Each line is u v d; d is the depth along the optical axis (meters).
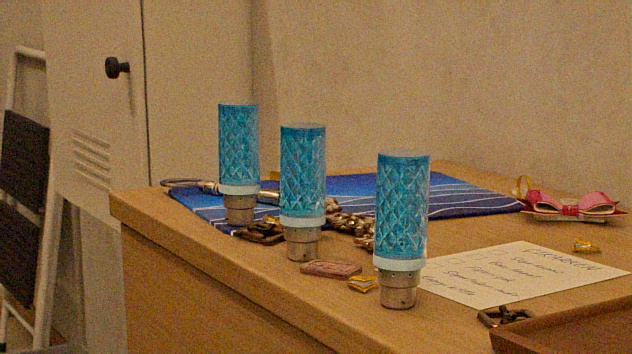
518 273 0.687
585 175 0.933
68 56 1.624
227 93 1.458
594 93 0.906
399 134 1.177
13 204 2.606
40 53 2.306
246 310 0.714
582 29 0.906
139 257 0.888
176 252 0.797
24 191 2.363
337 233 0.783
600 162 0.915
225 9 1.415
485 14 1.013
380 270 0.604
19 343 2.786
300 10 1.321
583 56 0.910
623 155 0.890
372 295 0.635
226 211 0.783
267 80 1.432
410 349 0.545
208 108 1.450
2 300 2.682
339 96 1.275
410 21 1.122
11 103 2.545
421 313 0.603
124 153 1.476
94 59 1.519
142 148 1.419
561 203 0.832
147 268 0.875
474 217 0.844
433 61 1.099
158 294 0.863
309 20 1.306
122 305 2.169
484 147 1.050
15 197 2.428
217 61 1.434
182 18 1.387
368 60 1.206
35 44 2.394
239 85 1.464
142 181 1.435
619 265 0.713
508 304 0.623
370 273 0.681
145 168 1.430
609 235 0.795
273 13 1.384
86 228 2.297
